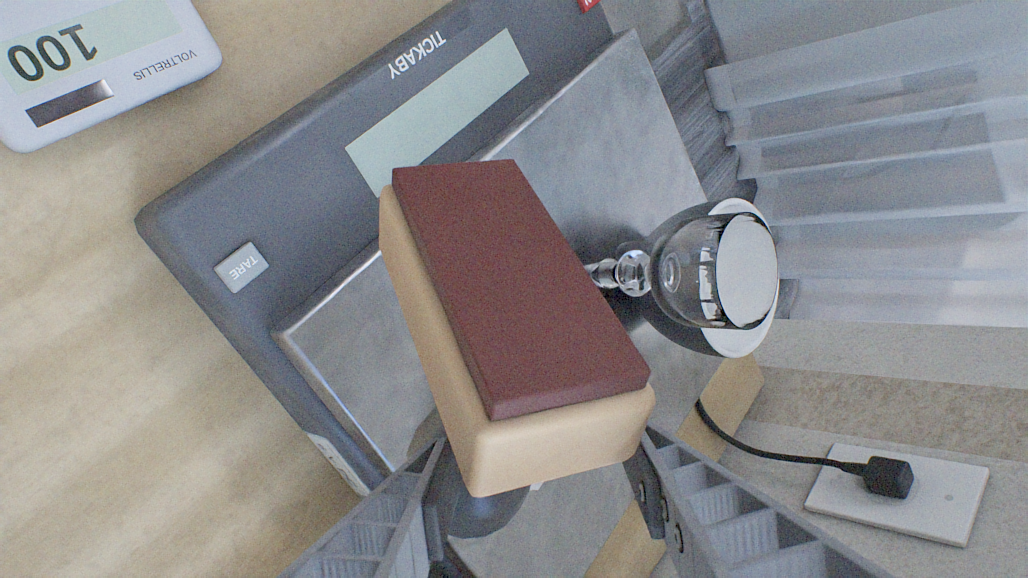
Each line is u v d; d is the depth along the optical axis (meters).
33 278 0.308
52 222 0.312
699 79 2.146
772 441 0.655
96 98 0.306
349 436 0.354
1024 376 0.581
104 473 0.327
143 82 0.318
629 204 0.464
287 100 0.383
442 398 0.108
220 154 0.360
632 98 0.465
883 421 0.613
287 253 0.331
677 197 0.498
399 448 0.350
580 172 0.433
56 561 0.315
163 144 0.342
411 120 0.375
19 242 0.305
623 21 1.911
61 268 0.315
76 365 0.319
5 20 0.286
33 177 0.308
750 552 0.083
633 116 0.466
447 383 0.104
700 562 0.077
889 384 0.642
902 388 0.631
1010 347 0.610
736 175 2.286
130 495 0.334
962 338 0.644
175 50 0.327
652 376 0.482
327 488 0.401
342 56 0.404
